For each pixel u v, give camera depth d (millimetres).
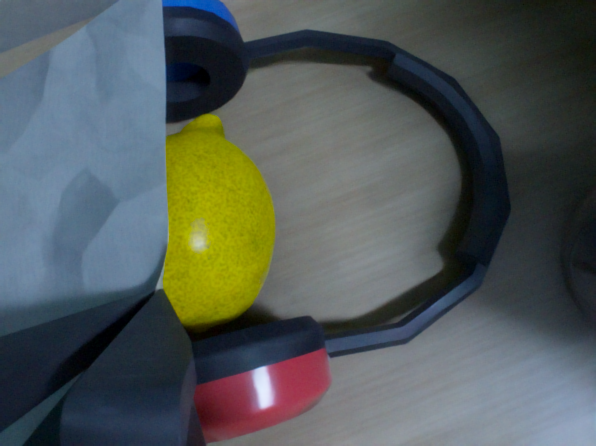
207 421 137
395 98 242
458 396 198
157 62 165
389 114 240
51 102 198
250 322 215
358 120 240
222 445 201
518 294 208
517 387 197
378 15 258
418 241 219
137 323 105
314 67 252
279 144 240
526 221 217
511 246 215
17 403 78
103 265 163
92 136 178
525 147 228
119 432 66
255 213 173
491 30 249
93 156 175
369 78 247
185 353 84
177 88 229
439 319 208
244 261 167
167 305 120
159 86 162
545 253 212
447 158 230
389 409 199
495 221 202
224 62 207
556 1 251
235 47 202
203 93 226
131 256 156
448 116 227
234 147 187
